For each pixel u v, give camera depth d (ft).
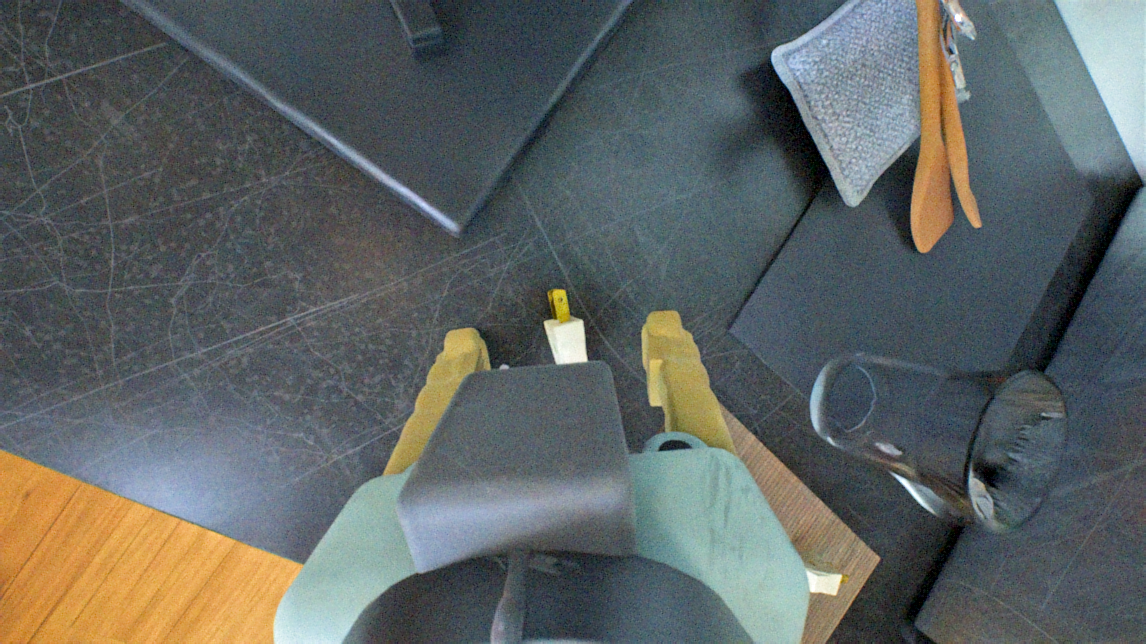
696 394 0.408
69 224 0.484
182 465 0.544
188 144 0.513
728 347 0.807
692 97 0.728
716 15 0.727
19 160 0.464
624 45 0.680
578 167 0.676
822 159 0.835
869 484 0.979
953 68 0.544
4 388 0.479
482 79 0.519
